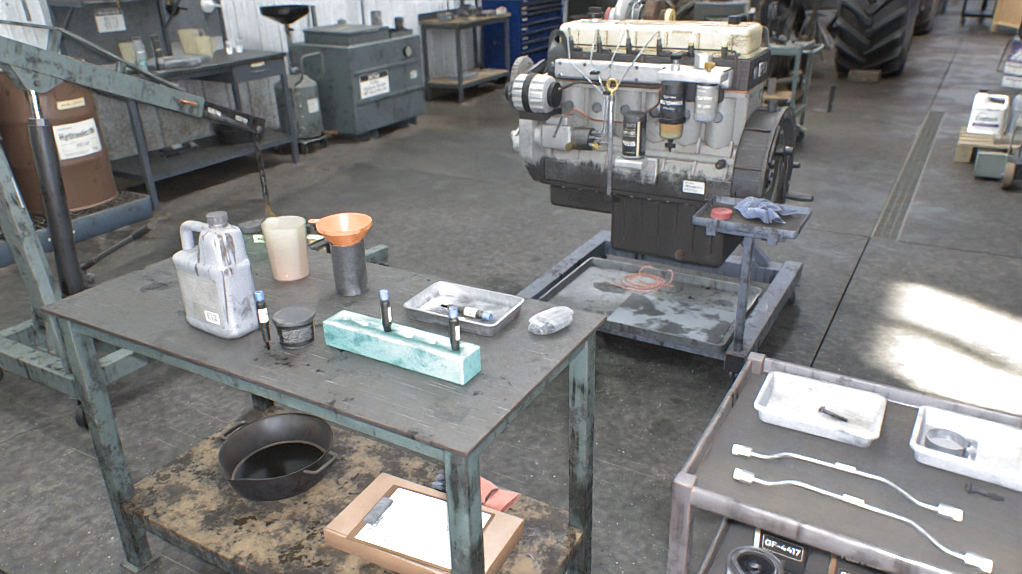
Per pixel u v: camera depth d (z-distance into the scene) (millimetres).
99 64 5571
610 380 3218
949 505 1225
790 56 8329
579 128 3141
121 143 5870
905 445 1366
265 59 6011
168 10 5923
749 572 1359
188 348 1764
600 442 2826
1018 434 1344
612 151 3154
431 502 2109
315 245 4192
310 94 6638
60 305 1994
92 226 4939
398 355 1647
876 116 7544
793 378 1515
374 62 7032
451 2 9085
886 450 1354
